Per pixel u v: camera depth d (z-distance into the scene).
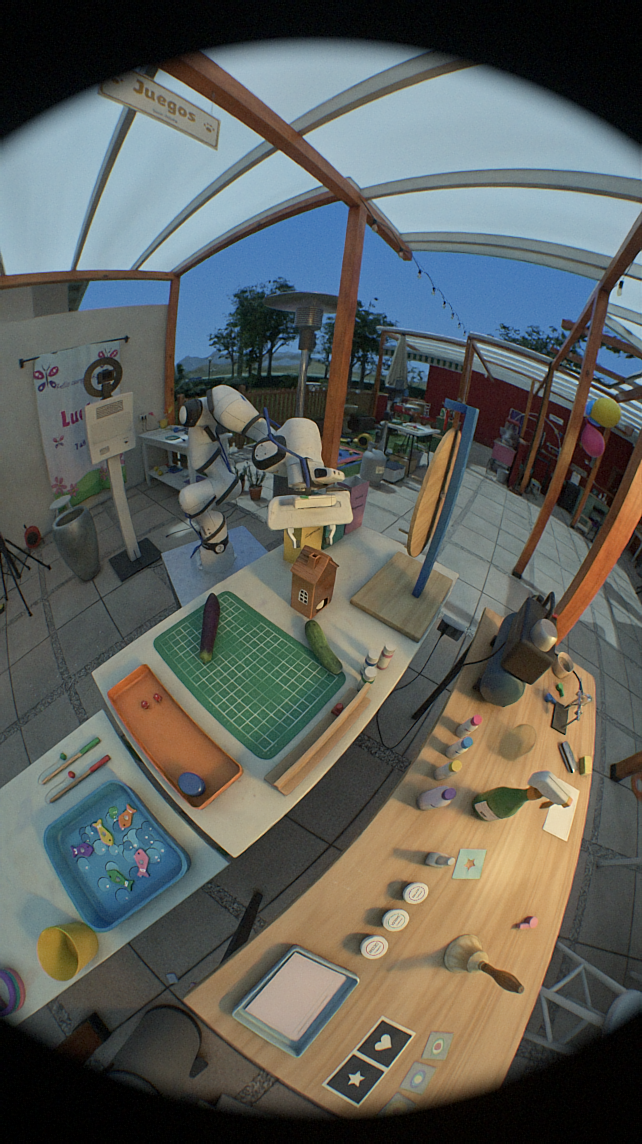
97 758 0.505
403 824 0.370
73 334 1.267
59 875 0.174
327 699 0.633
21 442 1.472
